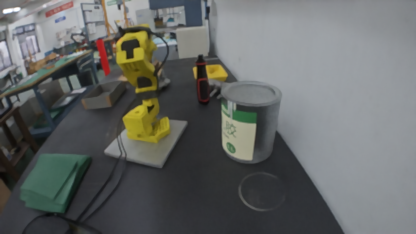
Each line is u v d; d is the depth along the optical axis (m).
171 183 0.315
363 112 0.181
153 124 0.461
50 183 0.286
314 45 0.256
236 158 0.350
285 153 0.361
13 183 1.146
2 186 0.790
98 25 4.398
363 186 0.183
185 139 0.422
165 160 0.360
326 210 0.240
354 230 0.189
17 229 0.185
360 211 0.184
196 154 0.377
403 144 0.123
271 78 0.443
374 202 0.161
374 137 0.166
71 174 0.316
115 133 0.456
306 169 0.329
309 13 0.246
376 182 0.161
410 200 0.106
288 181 0.300
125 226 0.240
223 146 0.380
